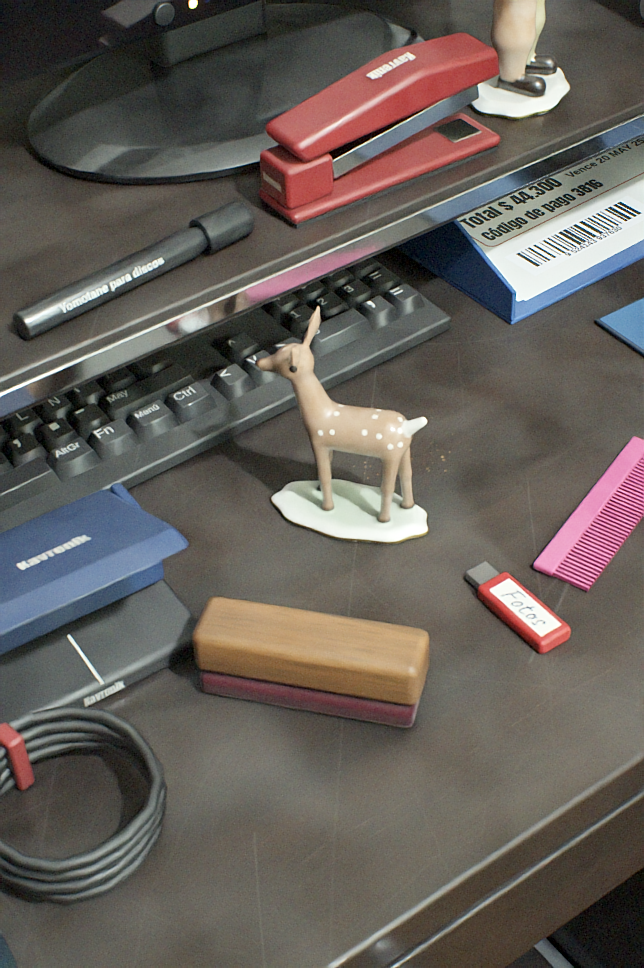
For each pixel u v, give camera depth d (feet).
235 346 2.666
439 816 1.988
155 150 2.459
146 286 2.243
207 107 2.526
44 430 2.510
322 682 2.079
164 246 2.235
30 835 1.991
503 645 2.208
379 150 2.388
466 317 2.822
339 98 2.317
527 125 2.560
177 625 2.209
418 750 2.071
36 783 2.054
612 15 2.863
